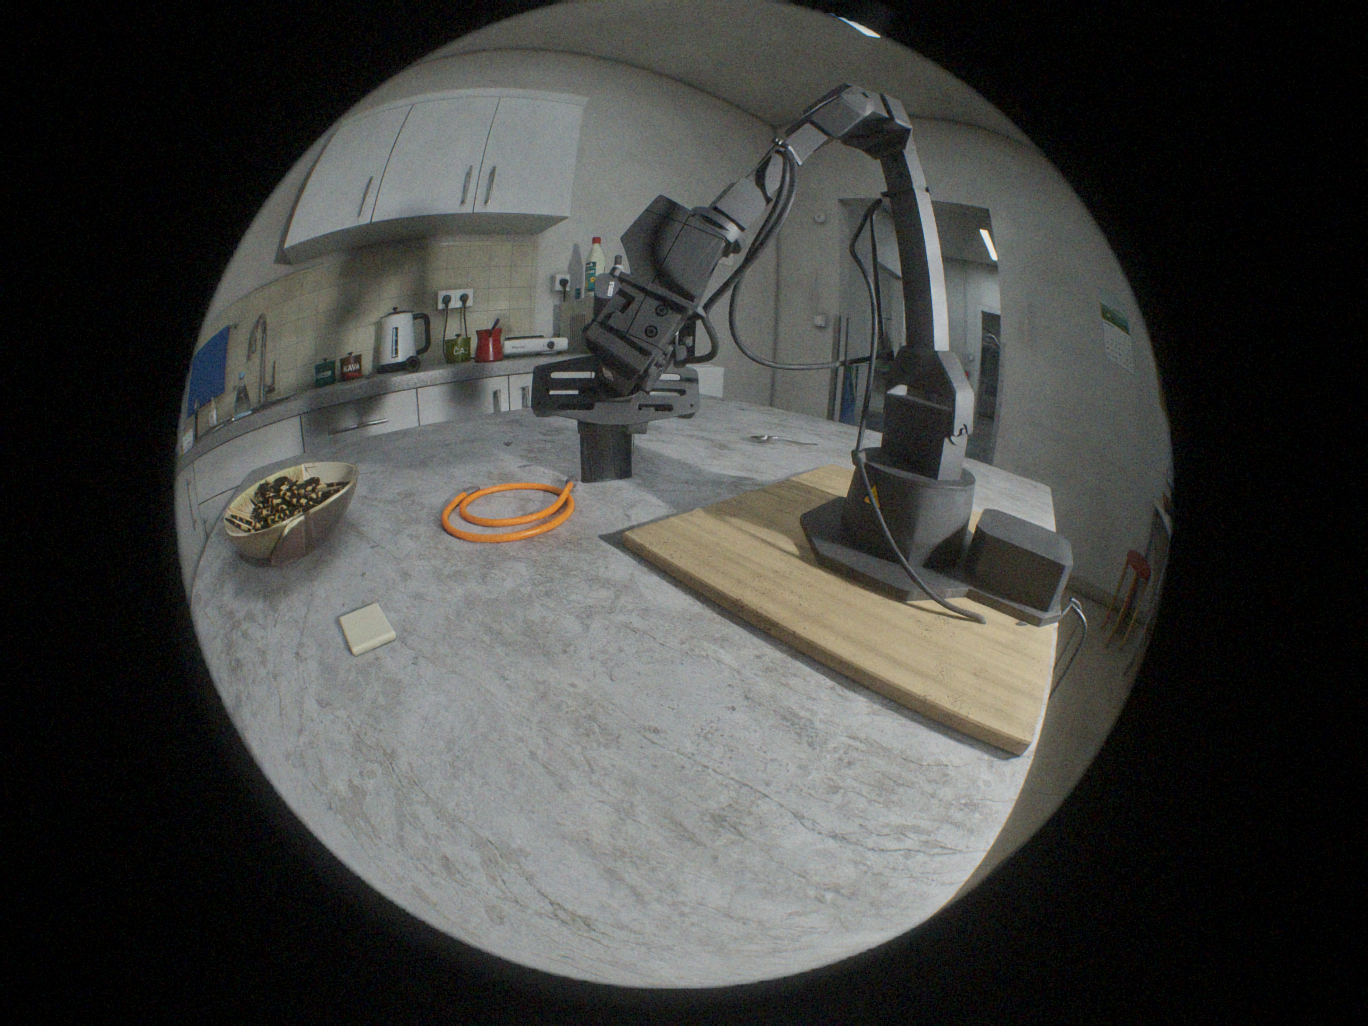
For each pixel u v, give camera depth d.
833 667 0.239
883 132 0.219
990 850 0.347
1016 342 1.550
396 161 0.782
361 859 0.058
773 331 2.795
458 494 0.501
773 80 1.456
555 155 1.187
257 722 0.095
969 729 0.163
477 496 0.488
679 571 0.339
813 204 2.263
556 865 0.112
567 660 0.248
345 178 0.657
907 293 0.306
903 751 0.169
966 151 1.215
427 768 0.147
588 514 0.462
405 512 0.439
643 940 0.073
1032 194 0.981
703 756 0.182
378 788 0.120
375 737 0.153
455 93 0.733
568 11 0.514
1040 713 0.153
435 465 0.613
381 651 0.222
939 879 0.071
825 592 0.304
